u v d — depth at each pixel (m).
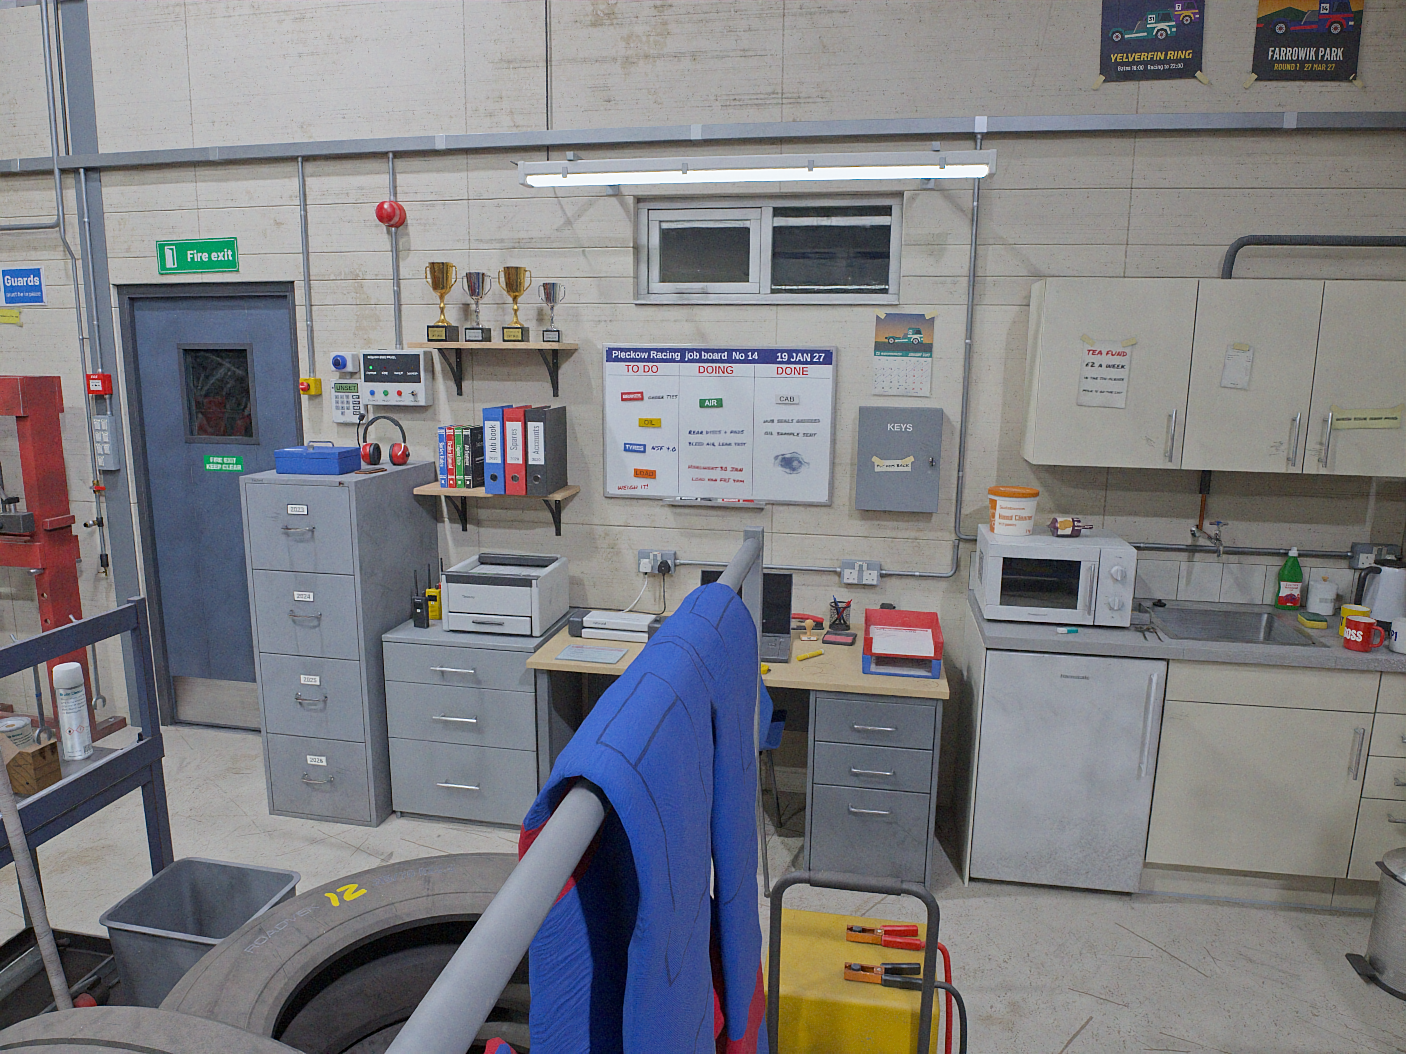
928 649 3.038
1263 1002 2.518
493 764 3.375
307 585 3.305
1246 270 3.114
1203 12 2.991
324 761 3.424
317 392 3.794
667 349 3.514
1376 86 2.941
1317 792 2.830
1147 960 2.708
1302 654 2.737
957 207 3.252
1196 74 3.026
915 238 3.297
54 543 3.879
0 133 3.898
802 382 3.443
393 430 3.801
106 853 3.216
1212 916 2.922
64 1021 1.051
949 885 3.106
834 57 3.236
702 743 0.792
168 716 4.310
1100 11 3.054
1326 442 2.806
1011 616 3.020
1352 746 2.786
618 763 0.627
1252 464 2.896
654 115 3.385
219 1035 1.021
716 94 3.332
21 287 4.005
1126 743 2.902
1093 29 3.068
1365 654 2.732
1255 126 2.984
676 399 3.543
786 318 3.429
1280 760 2.834
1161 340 2.881
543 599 3.377
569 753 0.643
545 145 3.445
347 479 3.229
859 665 3.096
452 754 3.400
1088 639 2.870
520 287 3.448
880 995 1.724
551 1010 0.687
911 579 3.520
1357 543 3.178
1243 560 3.286
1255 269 3.108
